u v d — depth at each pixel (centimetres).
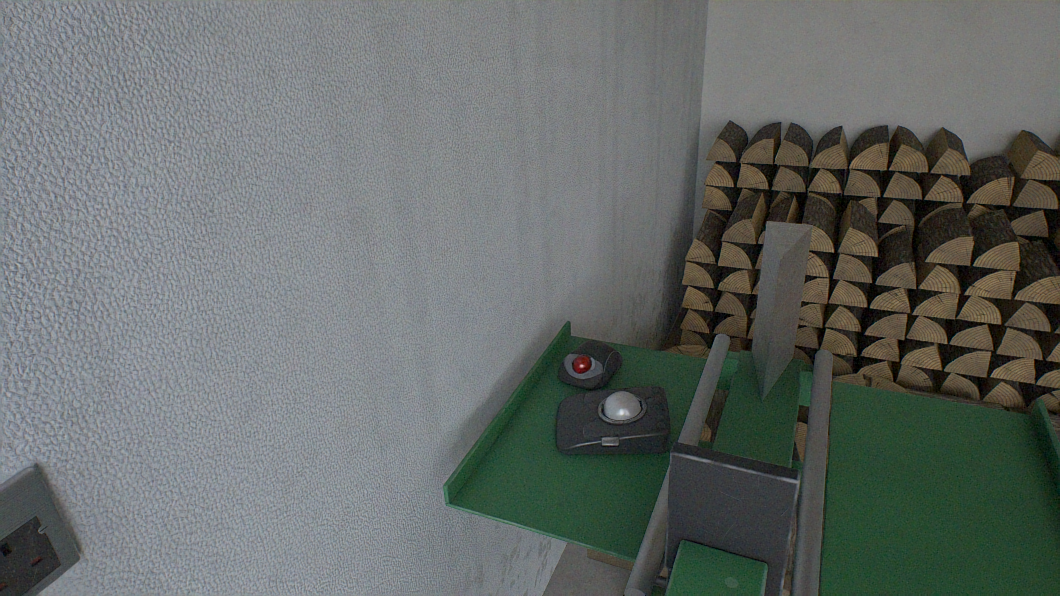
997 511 83.2
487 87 96.4
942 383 200.8
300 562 72.8
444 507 102.4
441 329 93.8
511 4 99.7
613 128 154.6
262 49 58.3
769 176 226.7
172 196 52.3
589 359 111.0
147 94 49.4
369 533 84.4
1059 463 86.3
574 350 114.2
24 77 42.0
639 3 159.5
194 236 54.6
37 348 44.9
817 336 213.0
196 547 59.4
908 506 84.5
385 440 84.7
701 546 64.1
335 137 68.3
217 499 60.8
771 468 58.7
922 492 86.5
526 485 90.9
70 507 48.5
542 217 122.4
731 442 92.1
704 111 251.9
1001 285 182.7
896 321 197.3
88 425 48.8
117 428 50.9
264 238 61.4
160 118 50.5
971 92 217.1
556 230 130.0
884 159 206.6
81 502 49.2
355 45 69.2
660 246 220.3
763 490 58.9
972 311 189.0
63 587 49.0
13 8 41.1
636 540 81.6
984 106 217.4
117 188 48.2
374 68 72.5
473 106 93.4
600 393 103.7
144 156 49.8
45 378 45.6
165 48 50.2
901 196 208.6
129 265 49.9
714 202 232.1
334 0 65.6
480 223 100.2
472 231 98.2
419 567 97.8
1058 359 184.7
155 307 52.3
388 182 77.6
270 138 60.5
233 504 62.7
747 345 230.8
